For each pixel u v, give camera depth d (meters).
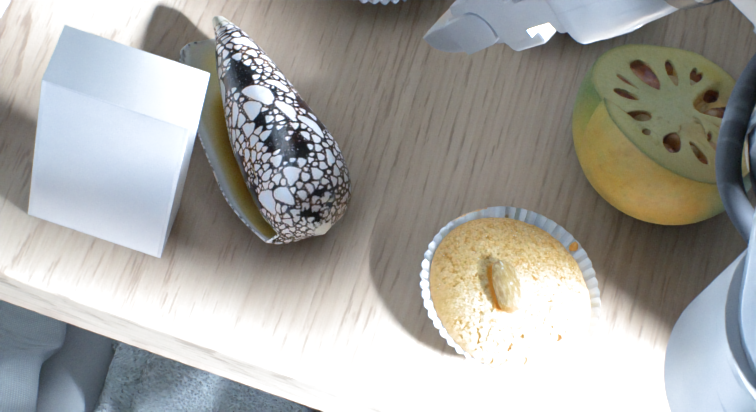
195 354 0.859
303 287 0.868
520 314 0.859
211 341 0.850
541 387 0.867
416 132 0.911
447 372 0.863
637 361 0.880
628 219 0.910
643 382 0.877
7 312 1.589
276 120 0.853
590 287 0.879
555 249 0.879
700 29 0.962
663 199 0.863
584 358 0.877
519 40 0.786
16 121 0.879
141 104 0.775
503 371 0.853
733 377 0.571
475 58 0.933
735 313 0.575
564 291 0.869
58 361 1.603
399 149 0.906
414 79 0.923
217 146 0.884
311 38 0.923
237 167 0.884
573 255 0.885
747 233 0.636
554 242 0.882
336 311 0.866
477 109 0.921
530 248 0.875
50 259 0.854
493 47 0.937
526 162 0.914
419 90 0.921
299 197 0.840
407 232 0.888
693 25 0.962
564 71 0.938
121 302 0.851
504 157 0.913
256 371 0.856
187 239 0.869
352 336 0.862
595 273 0.896
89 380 1.601
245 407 1.530
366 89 0.916
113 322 0.856
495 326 0.856
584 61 0.943
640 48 0.903
